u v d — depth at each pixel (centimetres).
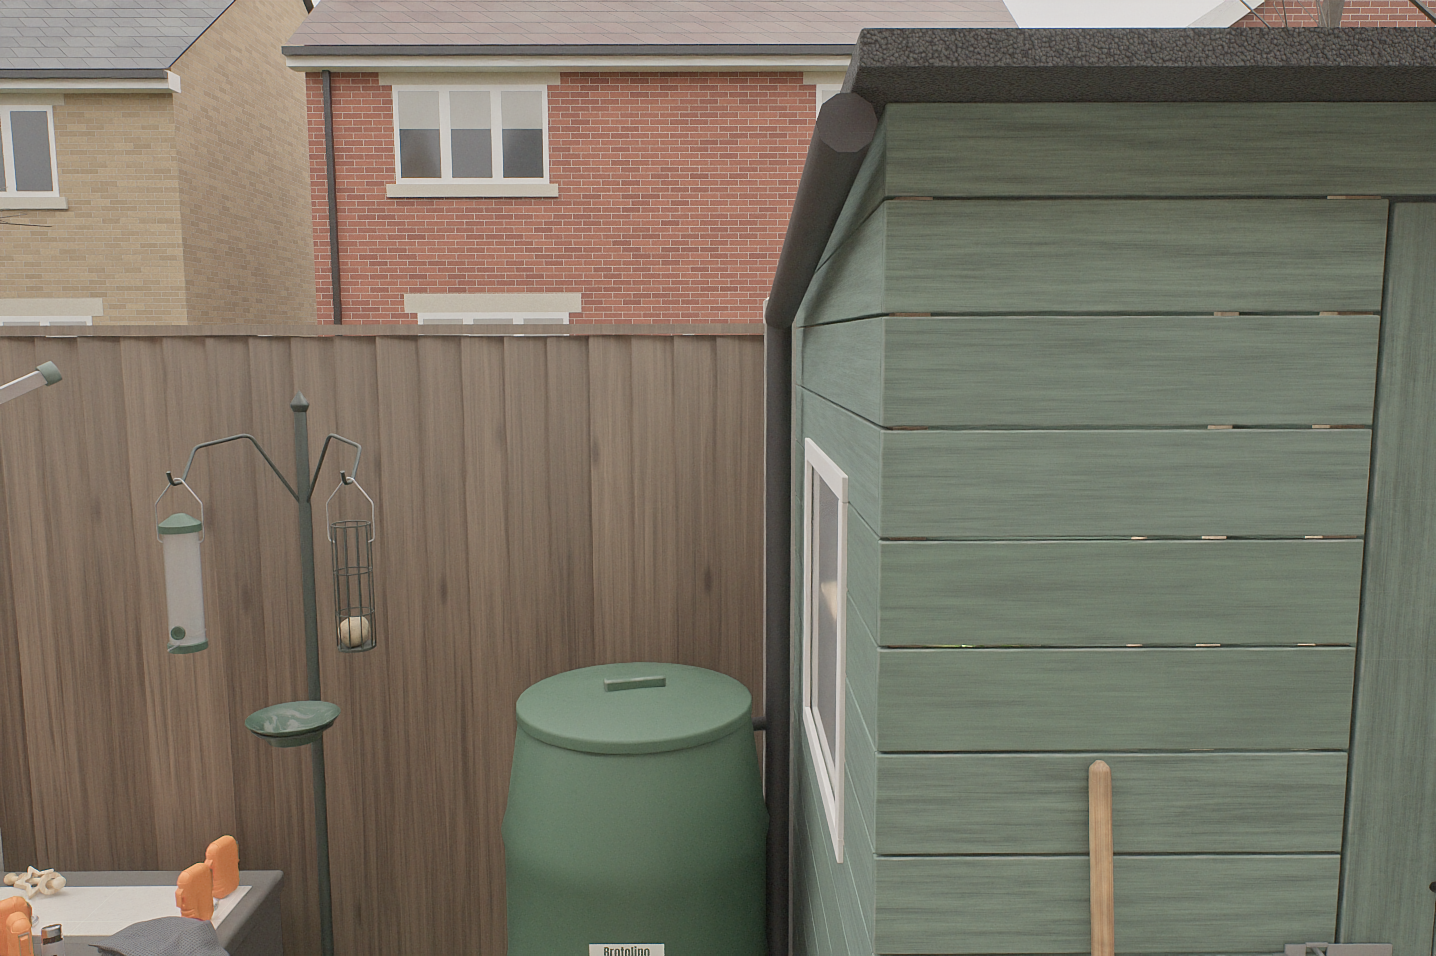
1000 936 117.4
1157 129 106.7
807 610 194.1
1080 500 111.4
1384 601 112.7
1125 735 114.6
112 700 242.7
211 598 240.6
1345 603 112.9
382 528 239.2
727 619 241.4
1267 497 111.4
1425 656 113.5
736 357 234.3
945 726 114.3
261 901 226.4
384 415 234.9
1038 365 109.6
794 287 165.5
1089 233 108.0
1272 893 116.9
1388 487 111.2
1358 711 114.3
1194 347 109.5
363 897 248.9
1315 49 97.2
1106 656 113.5
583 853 183.7
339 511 238.6
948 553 112.0
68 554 238.9
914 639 113.1
